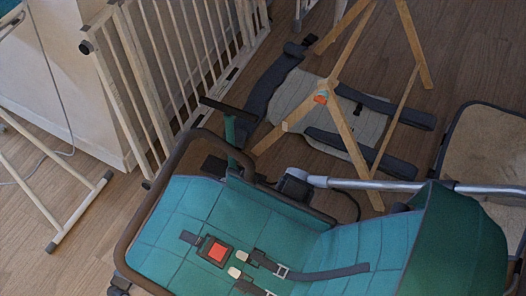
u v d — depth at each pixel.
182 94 2.094
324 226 1.185
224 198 1.298
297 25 2.544
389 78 2.336
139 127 2.078
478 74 2.306
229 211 1.286
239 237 1.263
